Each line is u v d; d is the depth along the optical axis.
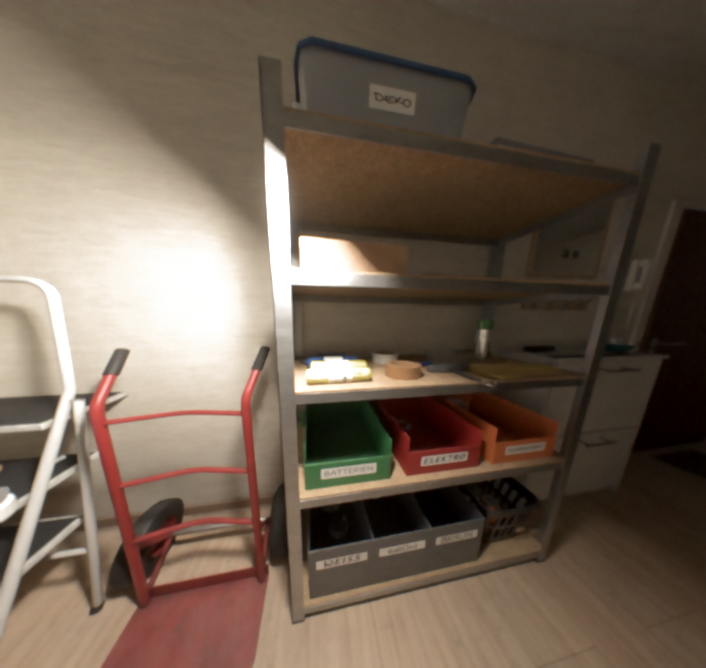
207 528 0.734
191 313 0.736
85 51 0.560
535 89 0.786
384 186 0.521
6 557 0.491
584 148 0.870
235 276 0.736
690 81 0.890
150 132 0.617
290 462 0.463
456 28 0.700
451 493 0.793
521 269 0.936
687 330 1.174
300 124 0.339
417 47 0.692
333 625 0.566
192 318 0.740
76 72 0.565
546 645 0.534
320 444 0.701
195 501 0.888
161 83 0.599
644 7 0.681
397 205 0.607
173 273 0.701
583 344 1.095
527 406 0.860
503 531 0.769
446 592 0.636
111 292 0.681
